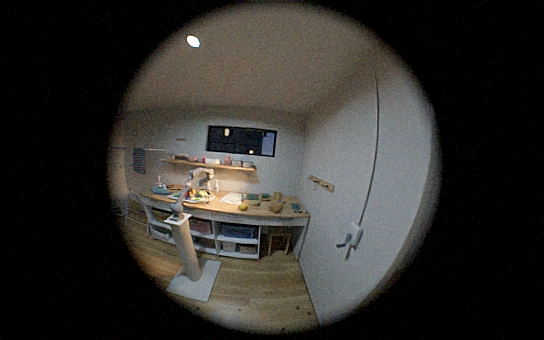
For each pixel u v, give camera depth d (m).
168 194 1.068
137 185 1.391
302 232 1.208
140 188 1.406
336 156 0.802
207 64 0.620
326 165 0.943
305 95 1.029
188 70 0.648
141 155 1.085
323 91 0.899
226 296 0.662
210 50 0.494
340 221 0.657
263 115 1.493
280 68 0.687
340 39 0.365
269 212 1.108
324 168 0.974
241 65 0.665
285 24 0.342
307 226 1.173
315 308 0.586
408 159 0.284
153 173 1.413
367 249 0.396
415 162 0.256
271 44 0.477
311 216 1.116
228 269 0.972
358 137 0.575
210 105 1.395
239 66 0.675
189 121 1.390
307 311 0.578
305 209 1.245
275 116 1.510
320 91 0.910
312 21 0.305
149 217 0.991
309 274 0.879
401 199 0.297
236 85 0.938
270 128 1.526
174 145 1.407
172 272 0.710
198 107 1.378
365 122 0.516
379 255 0.323
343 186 0.688
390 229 0.315
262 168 1.589
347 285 0.422
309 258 0.968
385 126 0.389
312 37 0.396
